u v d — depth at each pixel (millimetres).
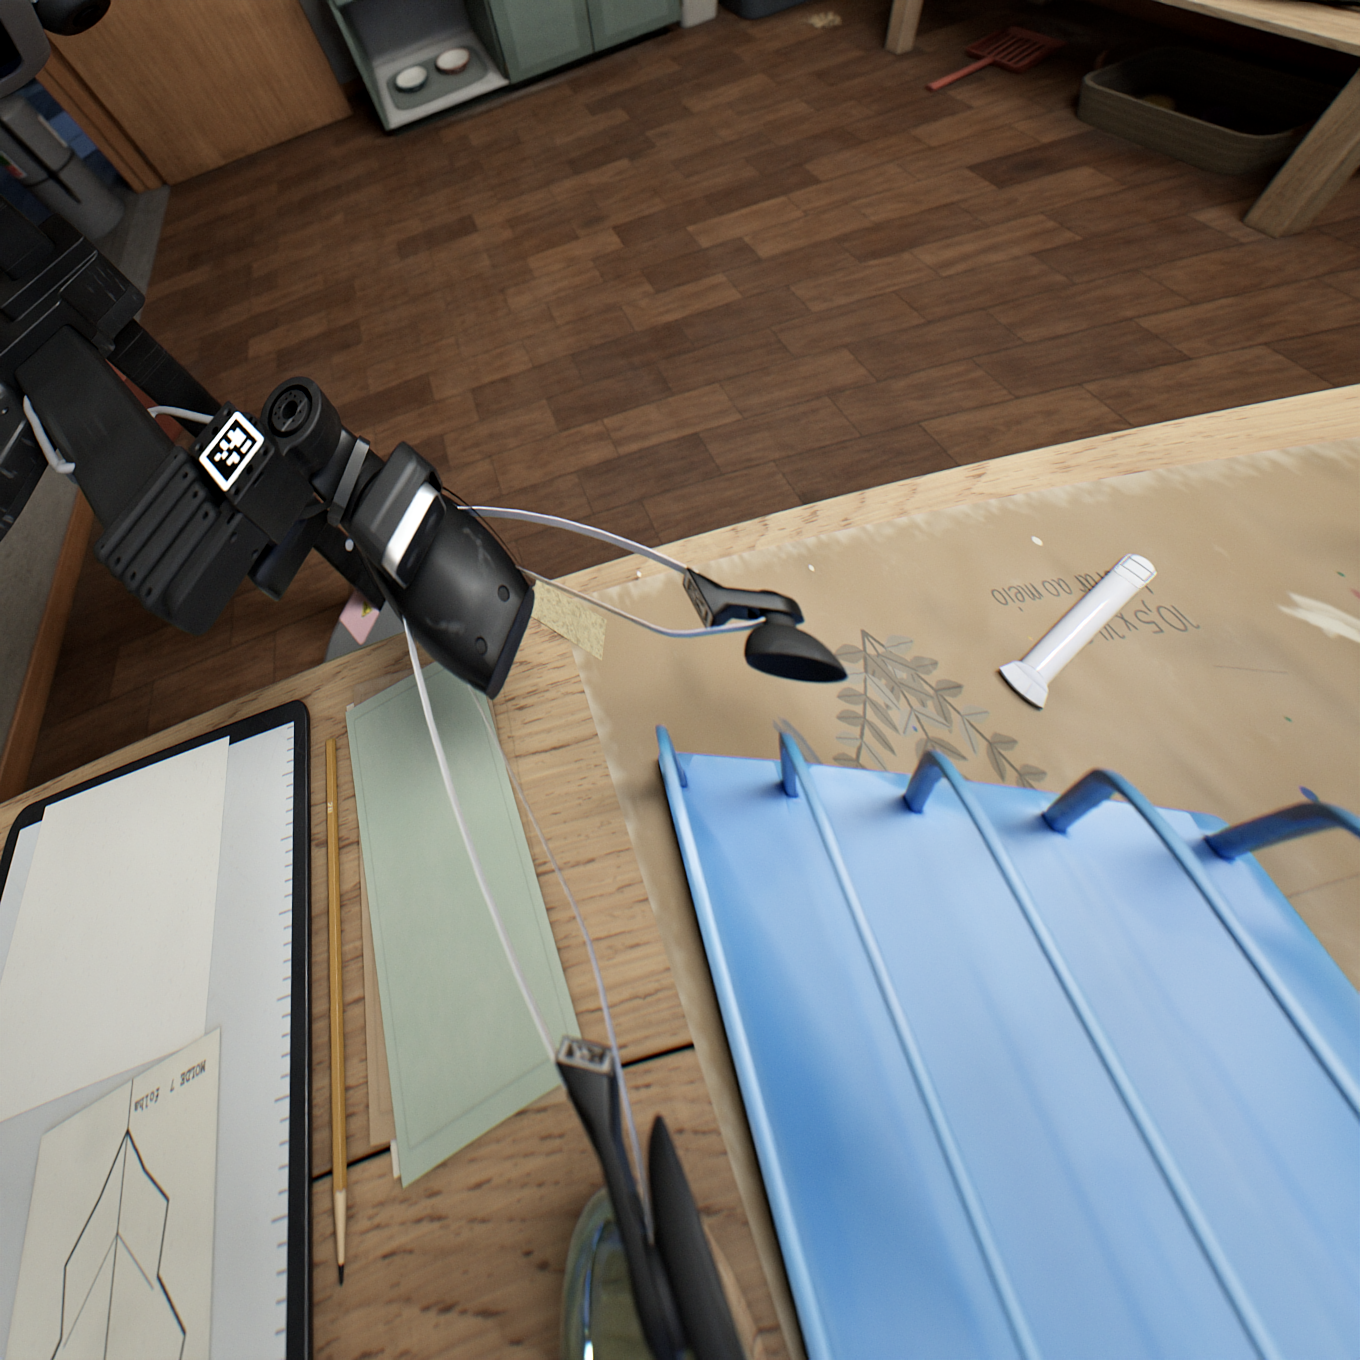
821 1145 314
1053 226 1272
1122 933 328
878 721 395
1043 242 1255
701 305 1350
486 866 401
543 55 2009
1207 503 426
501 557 360
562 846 398
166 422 1505
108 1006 416
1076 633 394
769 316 1291
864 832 361
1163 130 1297
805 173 1519
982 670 399
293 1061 378
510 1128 349
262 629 1180
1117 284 1172
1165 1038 311
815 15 1938
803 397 1168
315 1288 343
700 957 361
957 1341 287
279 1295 340
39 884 466
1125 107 1329
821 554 451
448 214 1798
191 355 1728
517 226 1677
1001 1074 314
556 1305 321
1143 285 1162
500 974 375
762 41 1925
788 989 338
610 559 1080
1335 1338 275
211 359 1691
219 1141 371
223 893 428
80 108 2215
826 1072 324
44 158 2123
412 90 2175
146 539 338
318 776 455
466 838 297
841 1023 330
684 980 358
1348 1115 296
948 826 356
